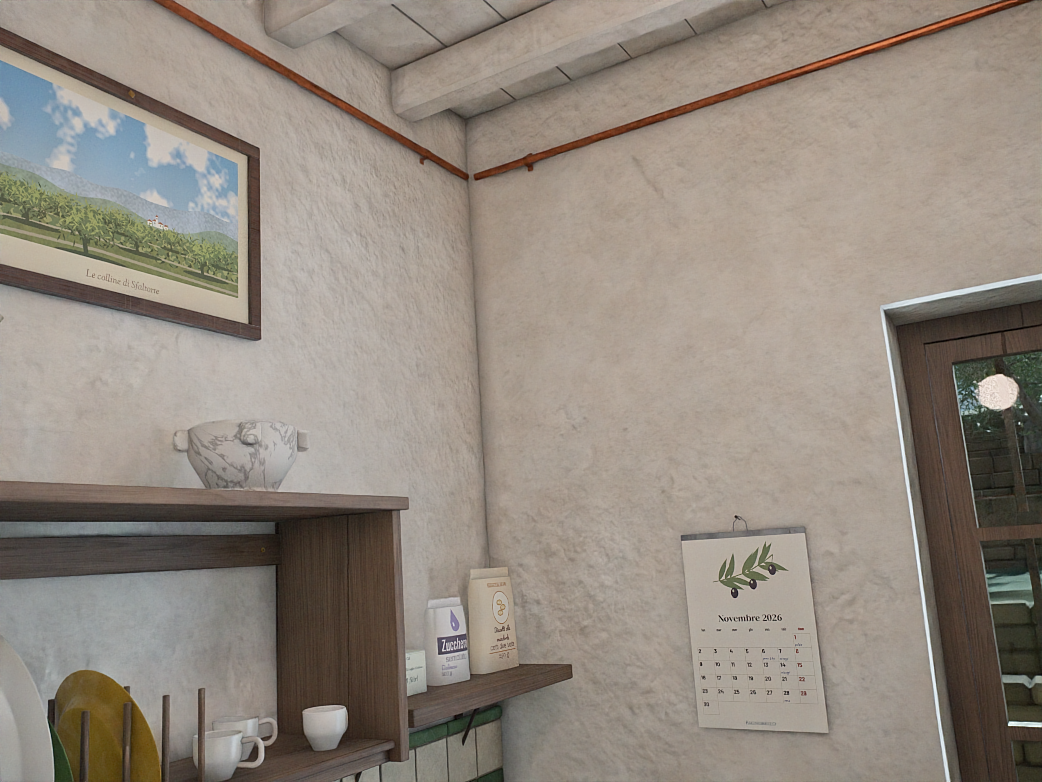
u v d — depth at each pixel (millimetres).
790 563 1634
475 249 2116
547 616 1892
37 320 1161
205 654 1307
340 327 1671
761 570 1660
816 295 1679
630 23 1652
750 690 1642
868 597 1566
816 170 1710
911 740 1503
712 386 1764
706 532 1734
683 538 1746
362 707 1314
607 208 1941
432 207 2000
